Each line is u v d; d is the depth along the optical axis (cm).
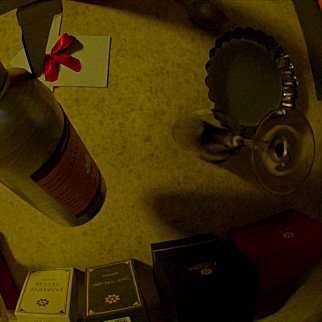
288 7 38.2
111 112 36.1
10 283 35.4
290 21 38.7
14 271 36.8
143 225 39.3
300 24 38.9
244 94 38.8
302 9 38.5
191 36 36.3
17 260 36.6
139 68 35.8
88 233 38.0
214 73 37.5
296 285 39.3
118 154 37.1
